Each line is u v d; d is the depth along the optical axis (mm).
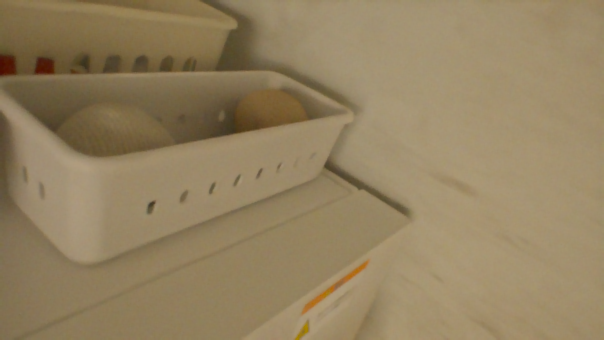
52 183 201
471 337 391
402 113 394
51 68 355
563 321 344
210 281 240
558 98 320
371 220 360
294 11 443
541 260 346
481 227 370
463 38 352
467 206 374
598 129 309
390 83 395
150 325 203
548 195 335
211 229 282
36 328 184
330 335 355
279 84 405
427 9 365
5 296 191
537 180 338
